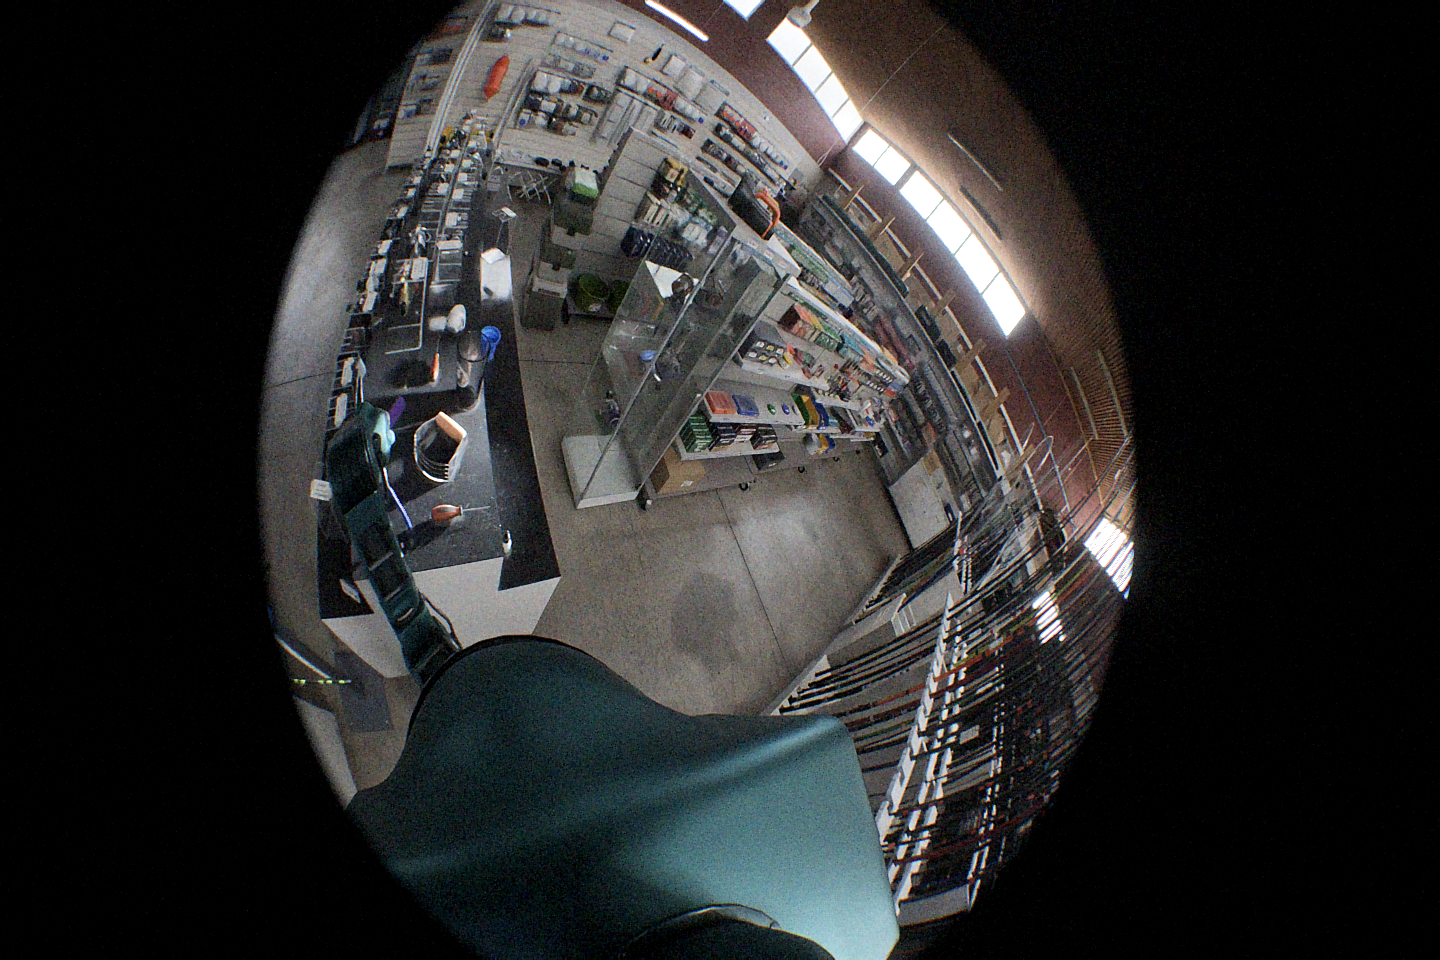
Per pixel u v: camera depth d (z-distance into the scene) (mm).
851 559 3627
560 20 1832
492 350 1017
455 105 1956
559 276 2182
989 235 4193
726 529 2628
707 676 1939
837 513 3890
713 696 1893
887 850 1346
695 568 2279
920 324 4761
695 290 1151
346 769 432
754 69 4582
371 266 614
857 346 2519
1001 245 3877
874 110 5065
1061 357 3327
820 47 4160
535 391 2122
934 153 4112
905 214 6101
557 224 1874
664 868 53
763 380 2266
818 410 2937
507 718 73
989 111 1487
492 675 85
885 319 5369
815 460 4140
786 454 3452
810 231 6203
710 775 75
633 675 1684
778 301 1694
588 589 1768
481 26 1272
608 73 2575
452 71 1411
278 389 632
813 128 6171
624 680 122
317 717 359
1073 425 3467
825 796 85
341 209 1233
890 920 60
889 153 6019
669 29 3433
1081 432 3269
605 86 2921
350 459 195
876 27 2074
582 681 99
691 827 62
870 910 62
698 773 74
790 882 62
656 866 52
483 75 1885
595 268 2598
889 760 958
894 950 907
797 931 52
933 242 5718
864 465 5313
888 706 1468
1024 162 1494
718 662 2032
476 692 77
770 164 4979
